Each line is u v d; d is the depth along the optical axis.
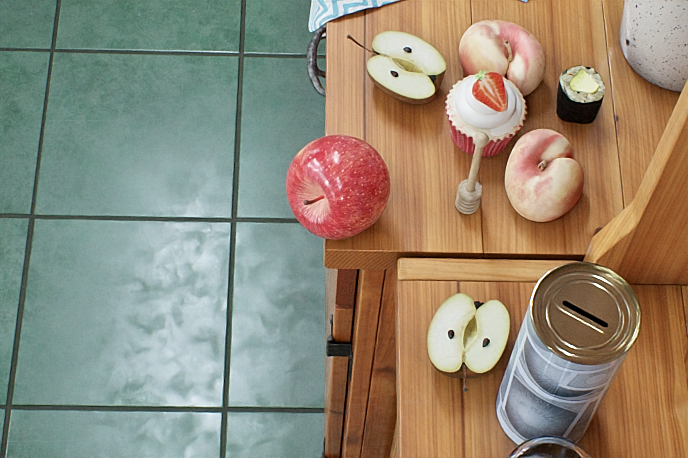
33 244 2.142
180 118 2.262
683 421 1.089
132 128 2.249
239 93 2.292
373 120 1.209
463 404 1.088
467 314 1.092
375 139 1.200
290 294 2.121
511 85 1.184
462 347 1.078
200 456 1.993
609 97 1.231
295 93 2.295
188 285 2.120
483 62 1.201
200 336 2.081
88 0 2.365
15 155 2.215
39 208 2.172
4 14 2.344
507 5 1.275
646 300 1.138
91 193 2.189
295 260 2.149
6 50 2.312
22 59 2.303
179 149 2.234
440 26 1.260
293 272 2.139
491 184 1.184
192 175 2.212
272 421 2.023
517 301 1.132
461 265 1.146
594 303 0.938
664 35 1.172
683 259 1.106
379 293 1.257
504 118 1.154
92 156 2.221
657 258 1.105
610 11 1.277
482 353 1.076
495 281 1.142
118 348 2.066
